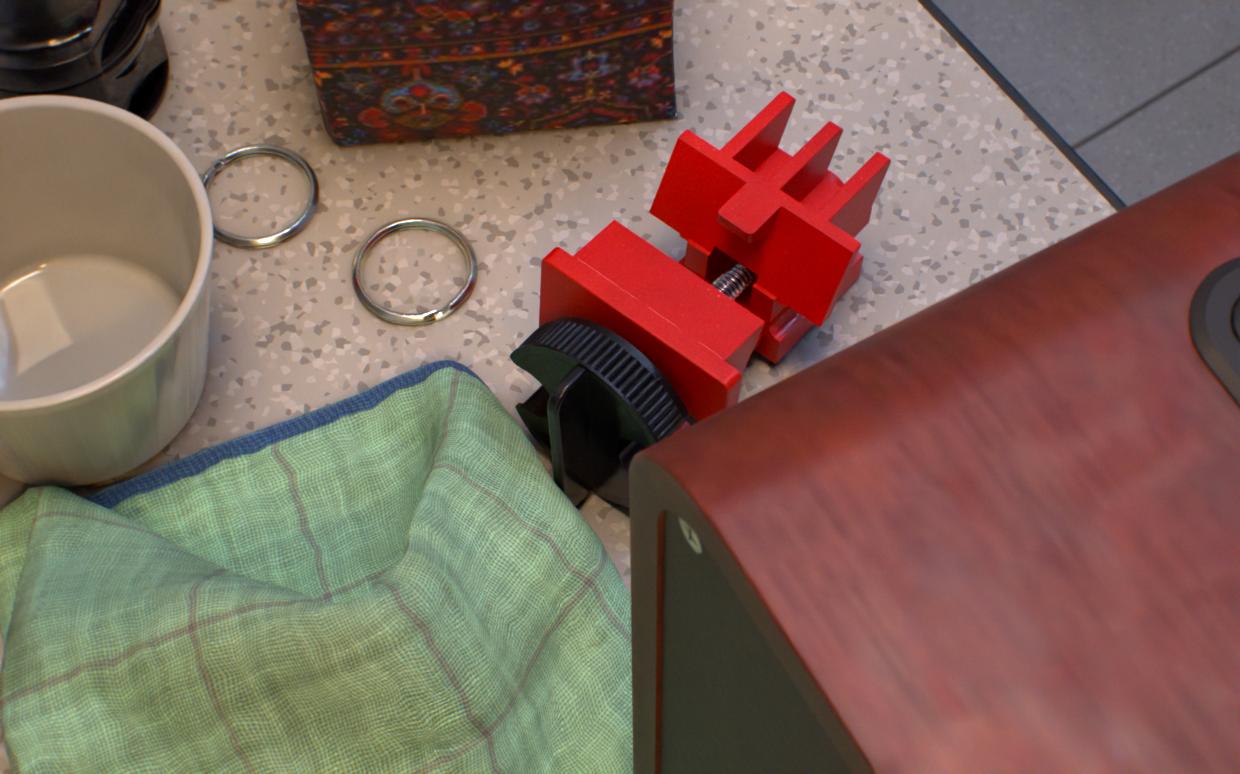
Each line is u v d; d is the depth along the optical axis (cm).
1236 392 33.5
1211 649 31.7
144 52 59.3
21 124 53.8
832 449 33.2
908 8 61.8
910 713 31.2
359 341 57.0
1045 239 58.4
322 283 57.8
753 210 53.5
